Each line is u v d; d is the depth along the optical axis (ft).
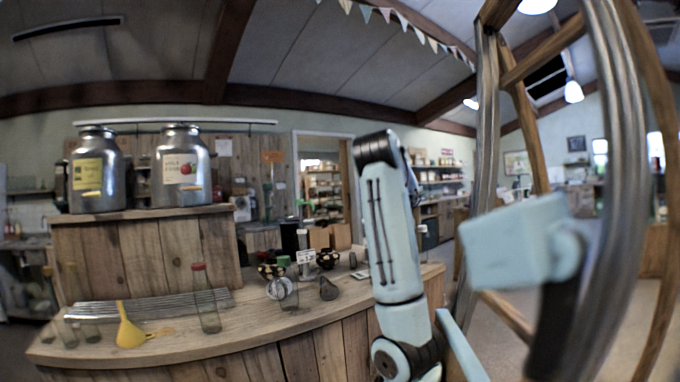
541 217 0.559
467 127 20.816
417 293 1.409
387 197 1.559
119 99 6.619
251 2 5.229
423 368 1.259
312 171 21.213
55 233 1.446
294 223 3.992
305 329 2.040
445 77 12.572
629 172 0.477
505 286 0.580
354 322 2.395
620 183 0.514
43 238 4.391
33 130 4.181
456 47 9.172
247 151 9.979
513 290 7.315
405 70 11.445
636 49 0.523
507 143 22.598
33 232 4.138
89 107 5.948
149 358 1.218
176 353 1.361
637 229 0.463
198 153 2.644
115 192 2.094
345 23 7.861
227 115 9.552
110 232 1.922
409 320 1.343
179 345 1.457
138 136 7.285
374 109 14.084
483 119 1.833
